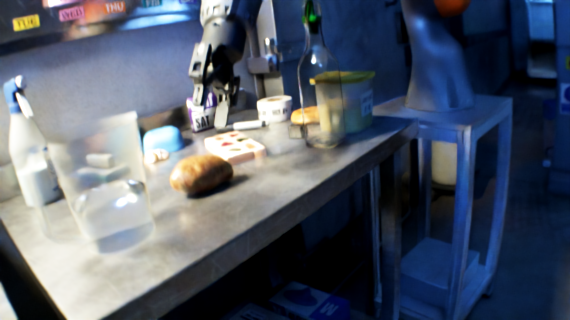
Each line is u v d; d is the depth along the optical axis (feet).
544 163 8.393
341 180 2.023
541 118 12.366
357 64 5.133
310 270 4.812
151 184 2.162
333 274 5.265
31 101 2.355
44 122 2.458
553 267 4.869
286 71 4.023
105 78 2.809
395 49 6.046
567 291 4.285
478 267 4.660
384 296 3.299
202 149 2.730
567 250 5.144
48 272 1.310
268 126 3.087
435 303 4.118
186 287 1.302
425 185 4.990
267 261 4.232
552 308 4.092
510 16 20.336
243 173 2.144
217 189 1.965
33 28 2.183
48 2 2.307
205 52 1.846
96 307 1.094
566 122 6.813
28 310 2.408
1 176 2.172
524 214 6.527
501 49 17.080
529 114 13.051
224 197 1.854
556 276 4.658
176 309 3.598
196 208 1.769
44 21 2.238
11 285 2.301
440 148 7.000
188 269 1.303
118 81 2.904
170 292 1.248
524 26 20.229
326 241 4.913
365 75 2.508
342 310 3.500
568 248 5.184
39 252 1.474
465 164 3.115
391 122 2.779
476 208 7.128
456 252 3.447
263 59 3.809
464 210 3.246
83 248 1.488
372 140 2.418
